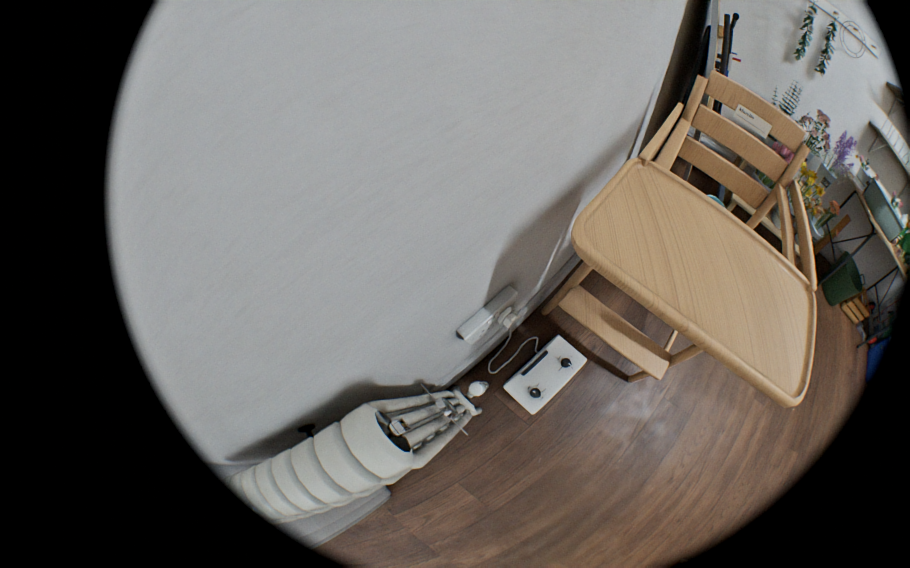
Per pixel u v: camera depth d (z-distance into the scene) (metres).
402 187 0.156
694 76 0.675
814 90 0.595
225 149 0.055
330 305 0.150
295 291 0.118
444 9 0.104
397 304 0.223
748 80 1.029
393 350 0.270
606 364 0.736
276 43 0.054
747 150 0.407
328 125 0.096
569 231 0.615
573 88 0.249
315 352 0.154
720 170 0.489
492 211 0.266
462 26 0.119
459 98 0.151
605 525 0.226
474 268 0.312
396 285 0.206
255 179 0.074
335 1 0.063
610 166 0.582
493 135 0.198
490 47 0.143
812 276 0.156
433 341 0.358
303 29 0.060
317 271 0.129
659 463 0.393
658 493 0.285
